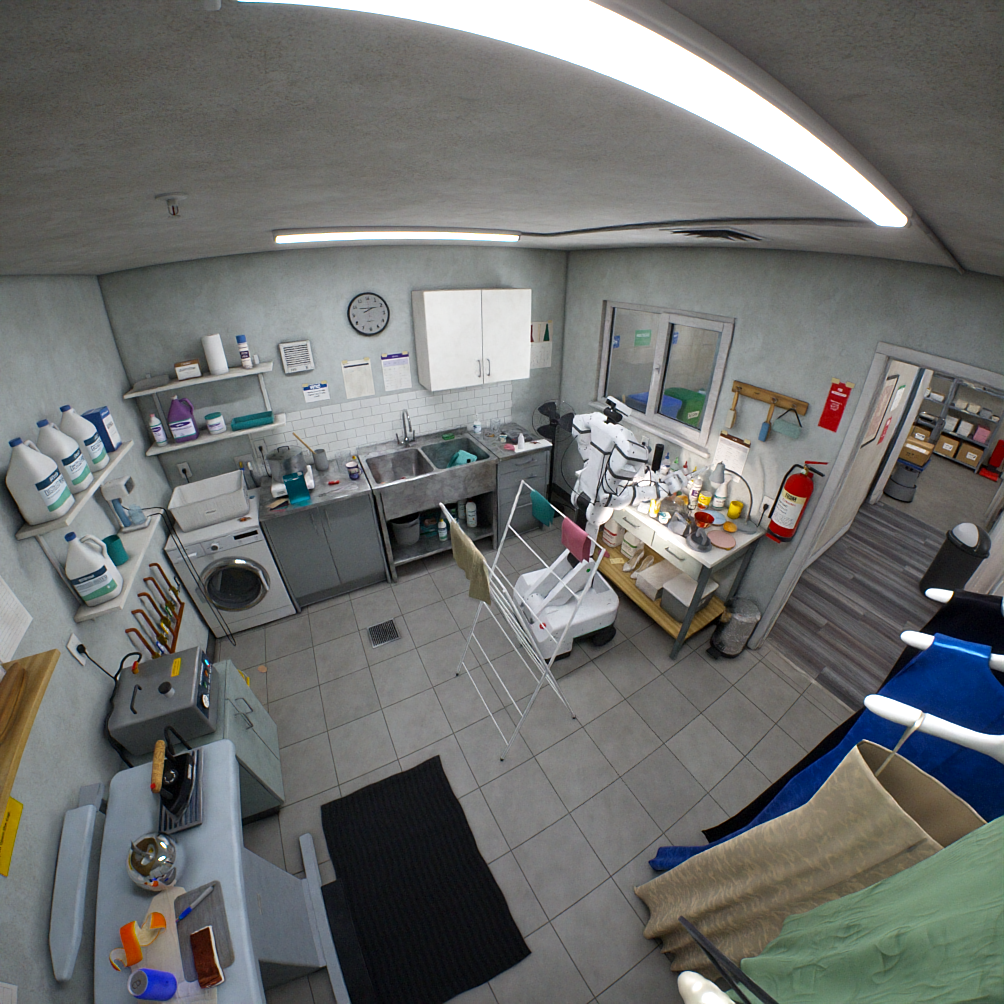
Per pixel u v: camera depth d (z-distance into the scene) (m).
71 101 0.229
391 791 1.691
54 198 0.455
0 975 0.289
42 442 1.019
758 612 2.233
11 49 0.128
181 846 0.745
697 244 1.971
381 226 1.536
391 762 1.826
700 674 2.278
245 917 0.679
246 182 0.673
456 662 2.391
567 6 0.193
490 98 0.414
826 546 3.249
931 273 1.163
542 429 3.499
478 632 2.607
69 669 0.993
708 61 0.262
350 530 2.625
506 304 2.736
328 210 1.096
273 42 0.247
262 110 0.378
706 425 2.423
